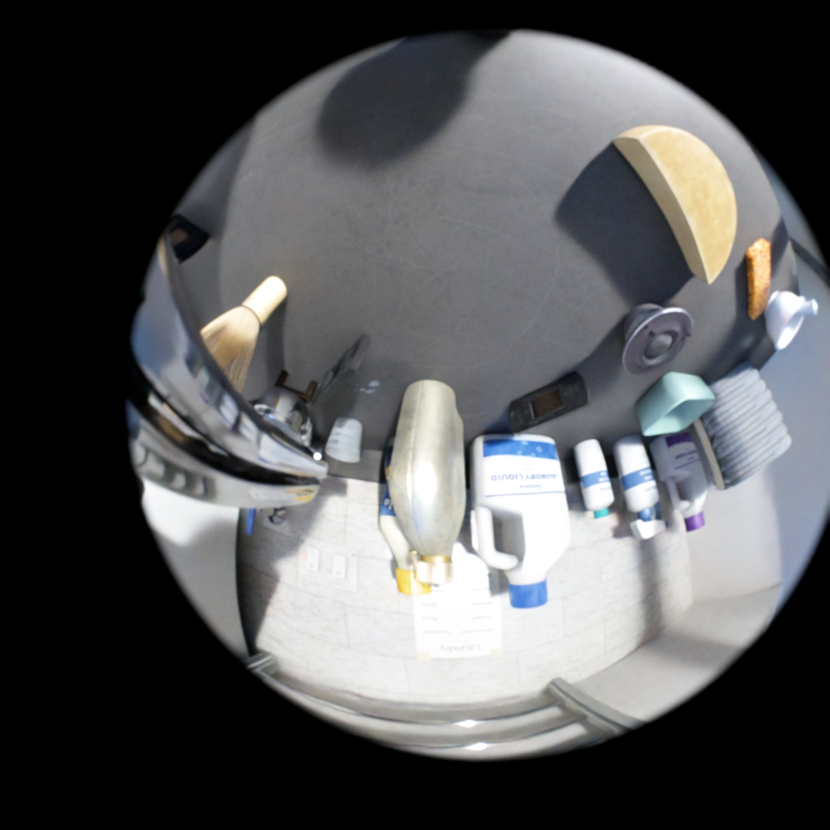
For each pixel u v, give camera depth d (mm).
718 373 253
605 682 119
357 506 326
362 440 346
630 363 171
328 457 345
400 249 122
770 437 149
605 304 166
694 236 79
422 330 181
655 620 239
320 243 103
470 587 287
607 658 188
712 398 221
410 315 167
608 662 179
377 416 286
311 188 68
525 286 154
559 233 120
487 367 224
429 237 119
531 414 246
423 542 159
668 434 429
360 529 303
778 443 131
